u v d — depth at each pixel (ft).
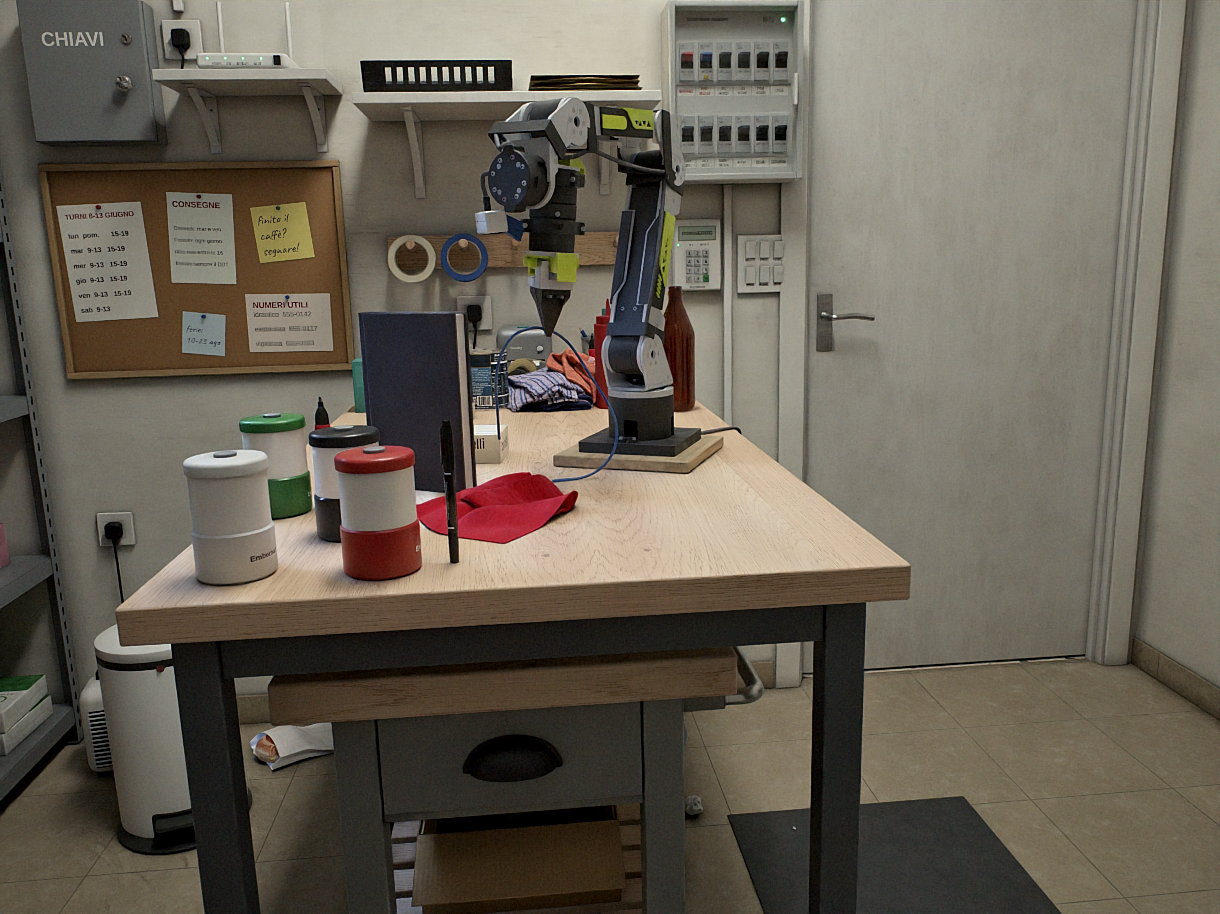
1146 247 8.204
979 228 8.259
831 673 3.002
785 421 8.191
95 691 7.320
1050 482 8.797
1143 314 8.322
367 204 7.538
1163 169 8.083
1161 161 8.068
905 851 6.250
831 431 8.490
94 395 7.619
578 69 7.496
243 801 2.976
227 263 7.487
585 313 7.878
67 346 7.469
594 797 3.320
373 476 2.755
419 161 7.357
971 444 8.646
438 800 3.264
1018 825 6.525
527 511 3.423
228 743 2.858
